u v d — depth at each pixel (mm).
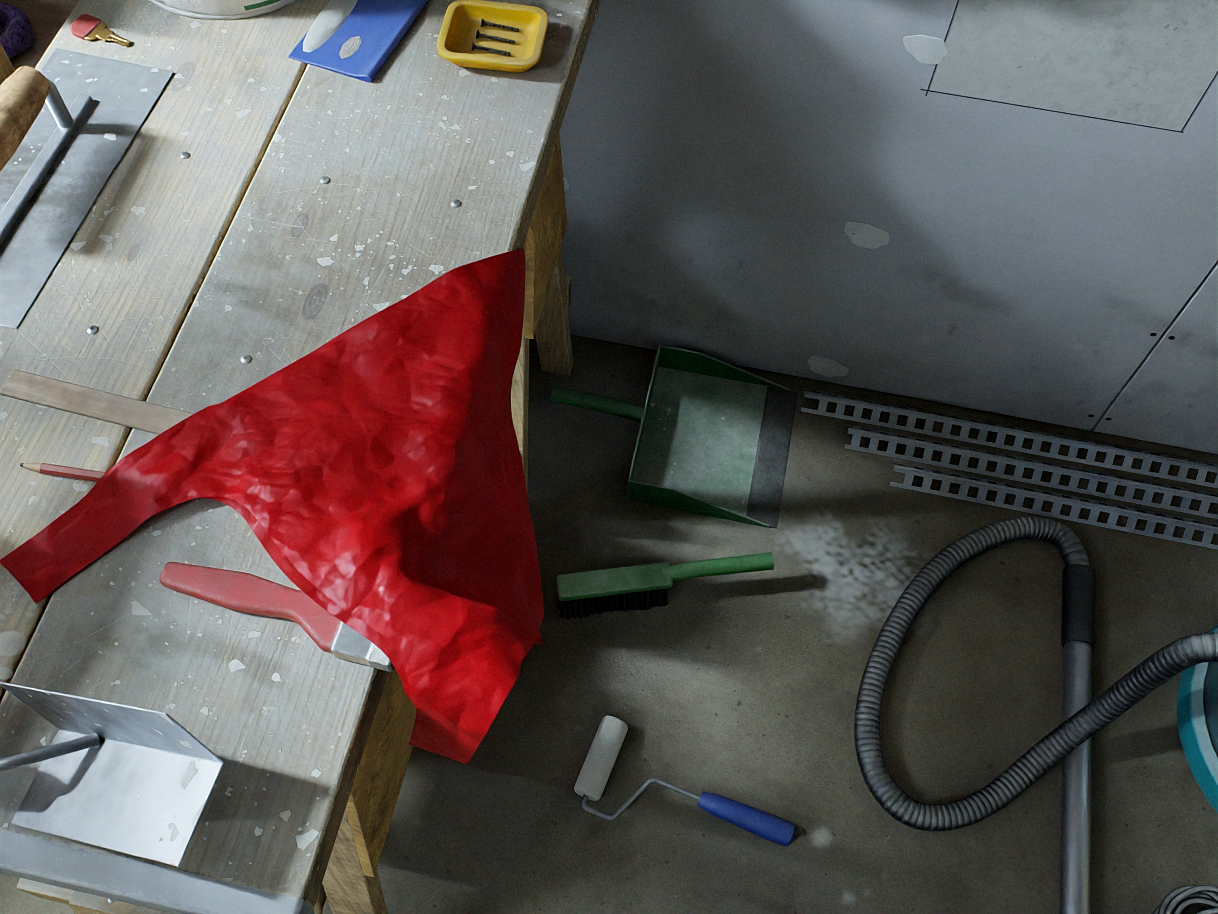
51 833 679
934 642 1547
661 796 1439
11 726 722
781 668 1524
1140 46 1142
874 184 1372
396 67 1013
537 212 1163
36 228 915
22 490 803
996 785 1425
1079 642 1512
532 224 1163
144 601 765
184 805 661
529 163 962
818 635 1548
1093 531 1633
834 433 1703
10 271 894
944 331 1576
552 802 1433
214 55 1016
